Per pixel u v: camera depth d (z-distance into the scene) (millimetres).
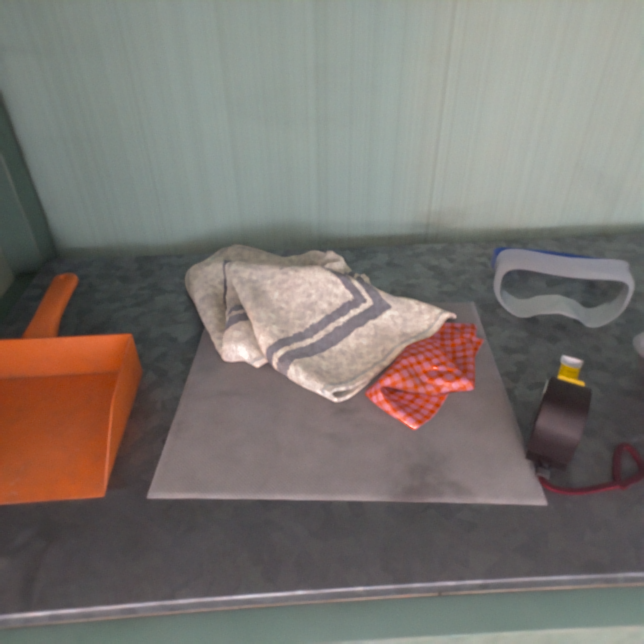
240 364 600
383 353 596
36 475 481
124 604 392
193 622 394
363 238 881
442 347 613
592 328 645
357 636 385
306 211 847
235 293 675
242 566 412
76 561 419
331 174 813
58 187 802
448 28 706
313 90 741
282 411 541
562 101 771
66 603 394
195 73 720
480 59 731
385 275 750
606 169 836
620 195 864
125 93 730
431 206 855
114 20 680
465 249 806
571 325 650
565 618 393
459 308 680
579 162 826
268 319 605
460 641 388
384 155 801
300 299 634
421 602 403
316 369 562
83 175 793
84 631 392
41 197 810
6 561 421
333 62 722
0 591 403
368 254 799
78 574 411
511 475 474
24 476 480
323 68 725
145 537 434
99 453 498
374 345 608
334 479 473
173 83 726
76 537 435
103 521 446
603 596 406
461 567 409
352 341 610
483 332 640
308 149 789
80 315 684
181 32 691
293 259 752
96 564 417
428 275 748
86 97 731
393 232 878
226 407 547
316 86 738
